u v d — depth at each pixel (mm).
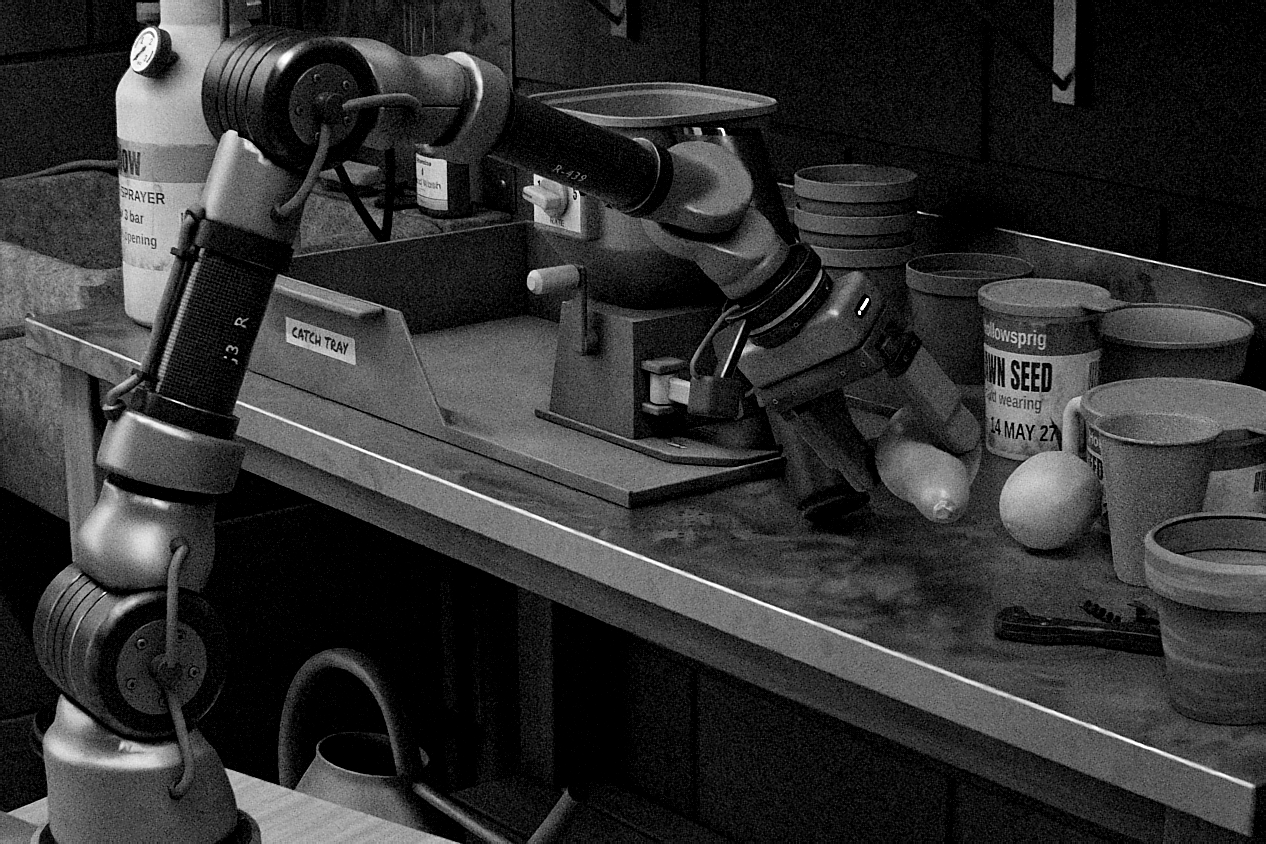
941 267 2327
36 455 2867
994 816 2534
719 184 1623
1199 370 2071
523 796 2952
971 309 2235
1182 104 2204
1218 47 2161
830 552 1815
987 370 2038
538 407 2148
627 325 2032
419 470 2021
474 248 2461
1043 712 1526
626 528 1873
